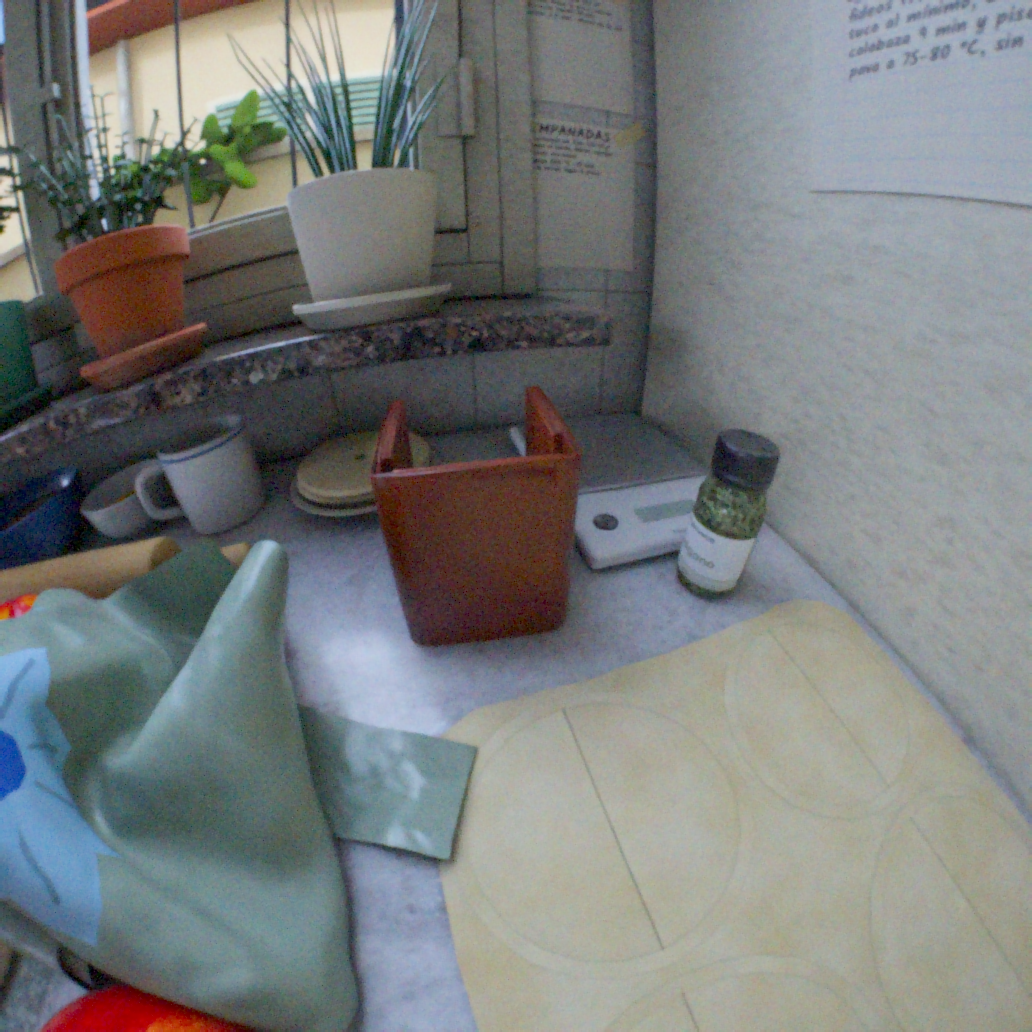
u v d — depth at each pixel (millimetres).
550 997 68
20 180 136
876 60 80
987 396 104
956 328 112
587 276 375
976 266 90
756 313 257
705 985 64
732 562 202
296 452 406
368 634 212
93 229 160
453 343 248
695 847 109
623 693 174
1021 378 84
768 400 269
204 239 249
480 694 181
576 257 360
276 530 295
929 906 55
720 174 236
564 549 181
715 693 167
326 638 208
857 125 114
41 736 57
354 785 136
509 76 235
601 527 260
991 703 101
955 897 52
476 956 82
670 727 156
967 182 75
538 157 294
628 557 247
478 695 181
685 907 90
